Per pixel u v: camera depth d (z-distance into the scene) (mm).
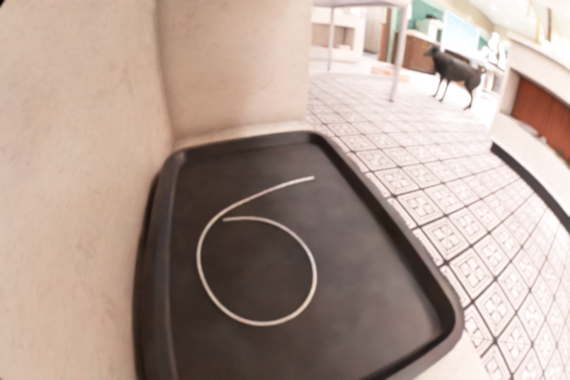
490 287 438
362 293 201
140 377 122
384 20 3815
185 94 458
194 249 234
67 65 91
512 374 203
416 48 3577
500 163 1038
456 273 495
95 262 132
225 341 161
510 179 898
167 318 167
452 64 1661
